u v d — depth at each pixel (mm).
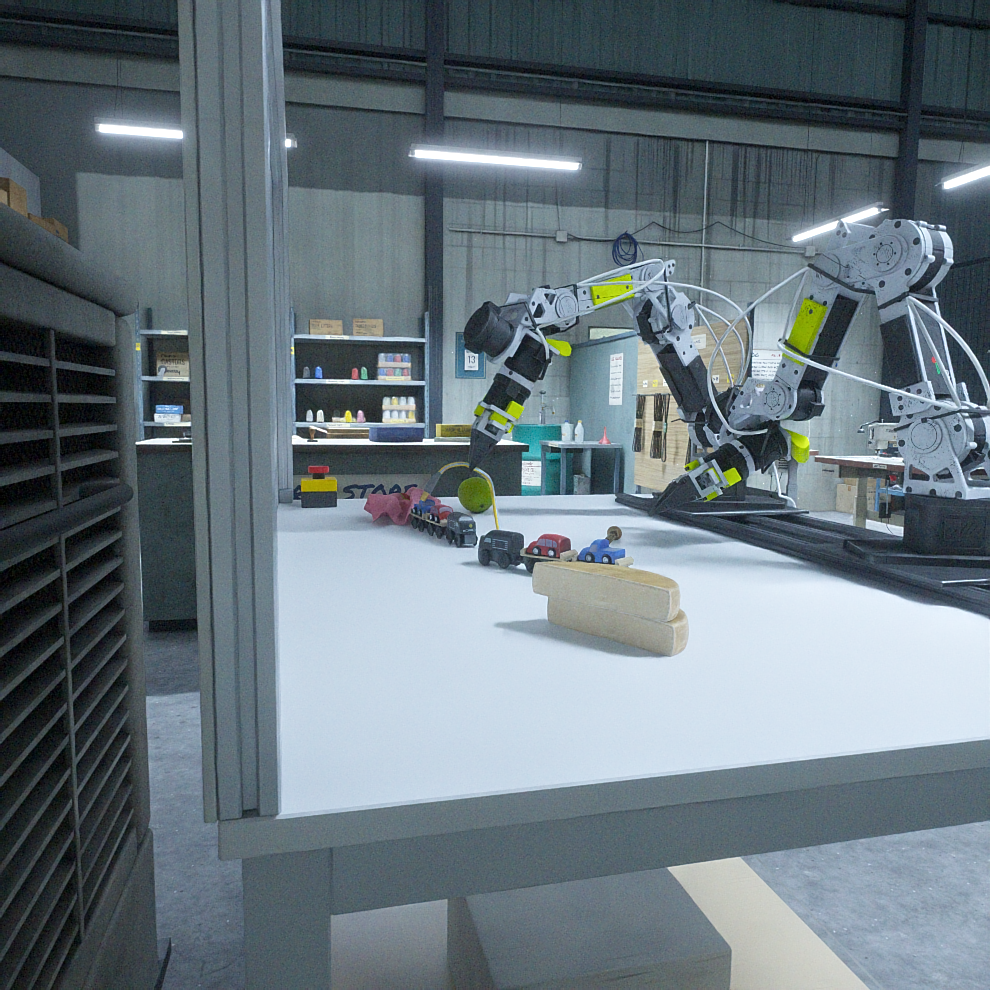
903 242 943
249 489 373
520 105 7443
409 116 7273
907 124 8203
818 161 8192
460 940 1123
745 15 7846
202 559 365
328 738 478
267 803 385
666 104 7667
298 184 7133
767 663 629
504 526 1337
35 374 914
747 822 467
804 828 477
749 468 1167
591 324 7865
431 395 7453
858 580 942
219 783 378
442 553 1084
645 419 5975
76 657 937
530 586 890
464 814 411
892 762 475
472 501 1472
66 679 898
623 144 7731
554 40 7454
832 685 580
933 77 8362
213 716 375
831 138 8157
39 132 6649
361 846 409
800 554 1076
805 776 461
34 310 804
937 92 8369
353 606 793
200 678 371
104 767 1073
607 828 444
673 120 7776
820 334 1061
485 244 7552
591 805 429
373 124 7214
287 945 406
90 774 986
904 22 8220
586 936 1010
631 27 7616
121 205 6844
